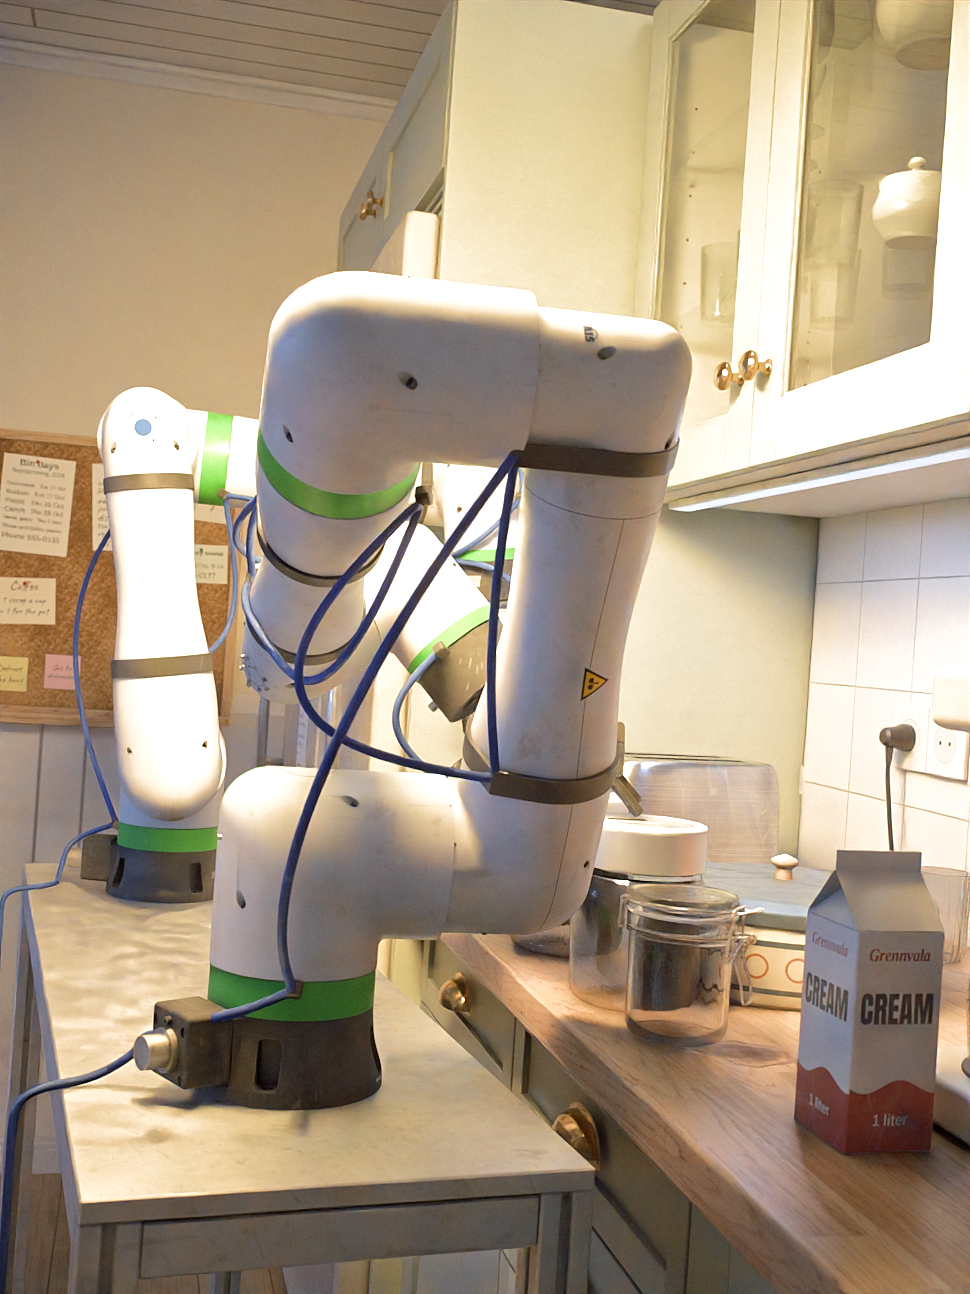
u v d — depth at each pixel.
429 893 1.116
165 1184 0.926
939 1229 0.843
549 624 1.049
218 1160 0.974
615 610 1.049
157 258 3.169
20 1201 2.045
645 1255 1.136
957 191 1.255
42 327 3.115
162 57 3.104
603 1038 1.205
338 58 3.044
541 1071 1.466
